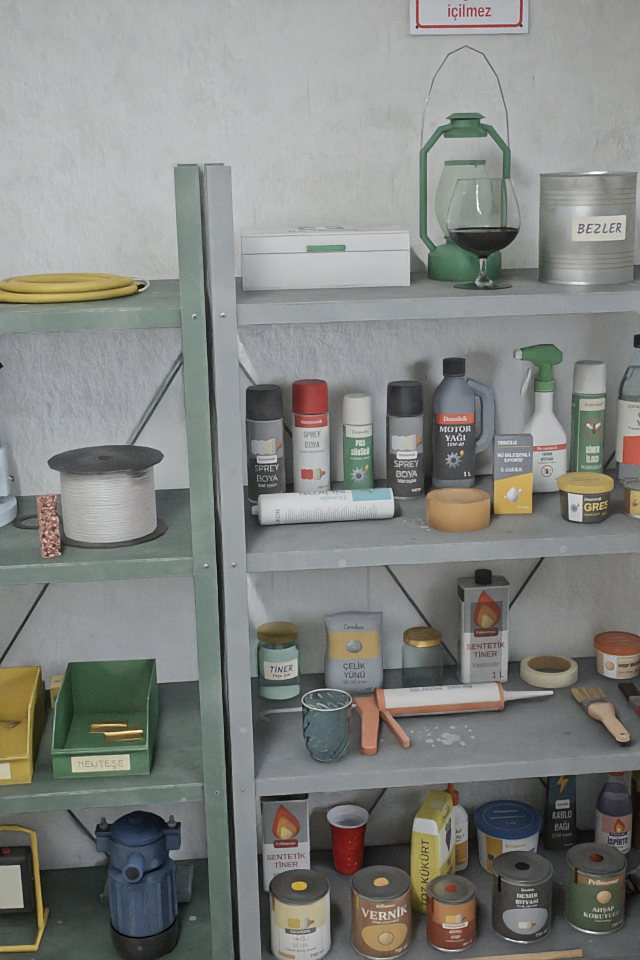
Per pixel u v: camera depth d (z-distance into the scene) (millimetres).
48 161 2060
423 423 2094
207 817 1937
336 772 1951
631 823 2319
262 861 2378
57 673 2286
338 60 2066
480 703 2123
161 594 2267
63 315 1730
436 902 2087
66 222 2087
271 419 2064
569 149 2141
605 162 2153
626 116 2137
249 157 2091
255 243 1902
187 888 2256
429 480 2225
